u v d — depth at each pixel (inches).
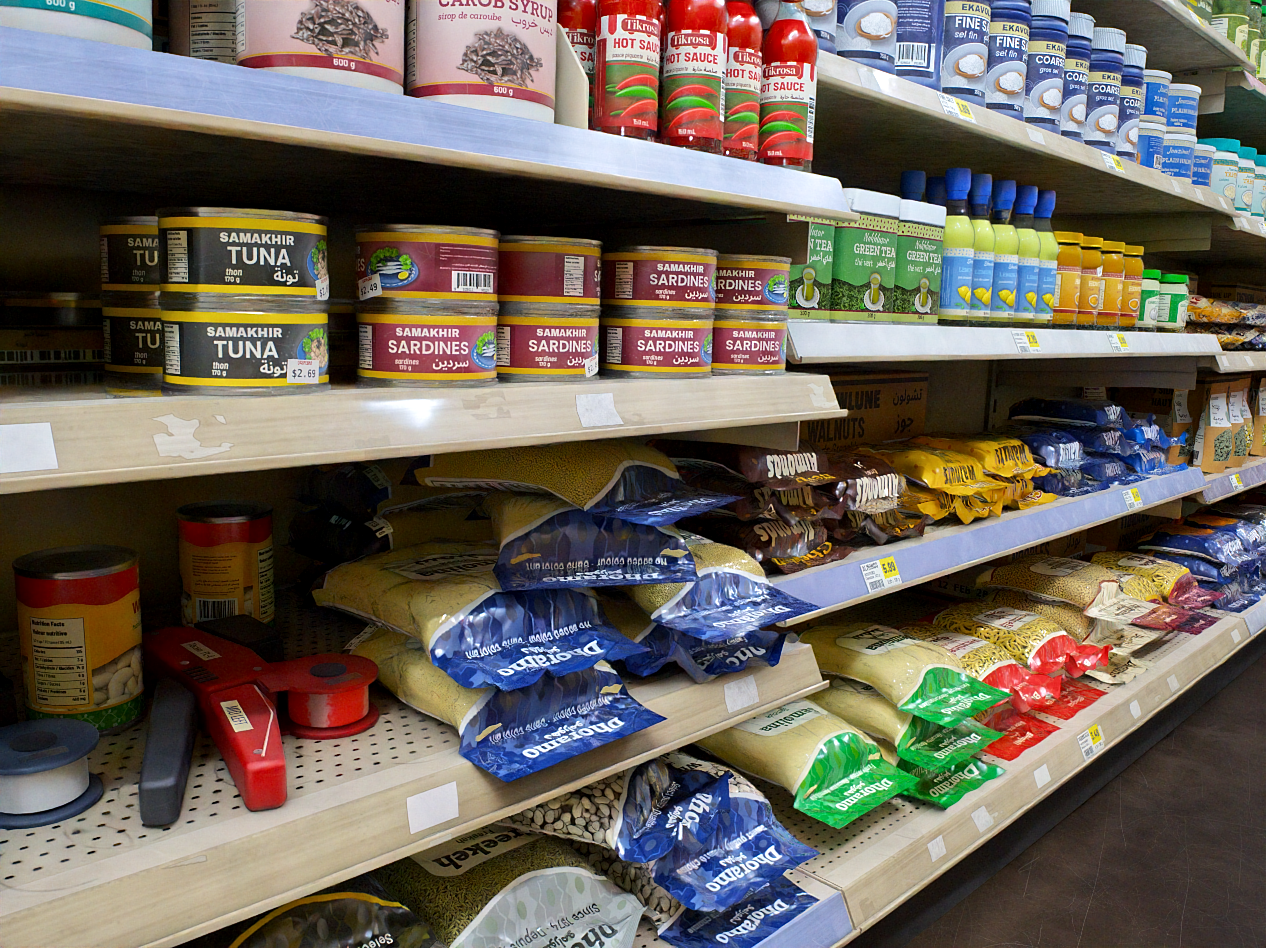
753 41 29.15
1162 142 58.10
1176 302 63.81
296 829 21.34
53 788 20.93
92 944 18.21
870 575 39.34
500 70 22.83
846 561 39.31
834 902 33.68
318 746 25.10
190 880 19.67
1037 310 49.05
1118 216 71.16
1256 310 79.58
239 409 19.23
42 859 19.43
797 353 33.79
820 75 32.18
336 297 39.54
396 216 40.88
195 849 20.12
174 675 26.32
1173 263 104.61
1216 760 58.92
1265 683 72.05
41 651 24.32
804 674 33.47
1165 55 63.38
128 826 20.85
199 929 19.25
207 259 19.35
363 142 19.46
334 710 25.70
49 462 16.67
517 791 25.10
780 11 33.77
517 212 37.08
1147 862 47.44
